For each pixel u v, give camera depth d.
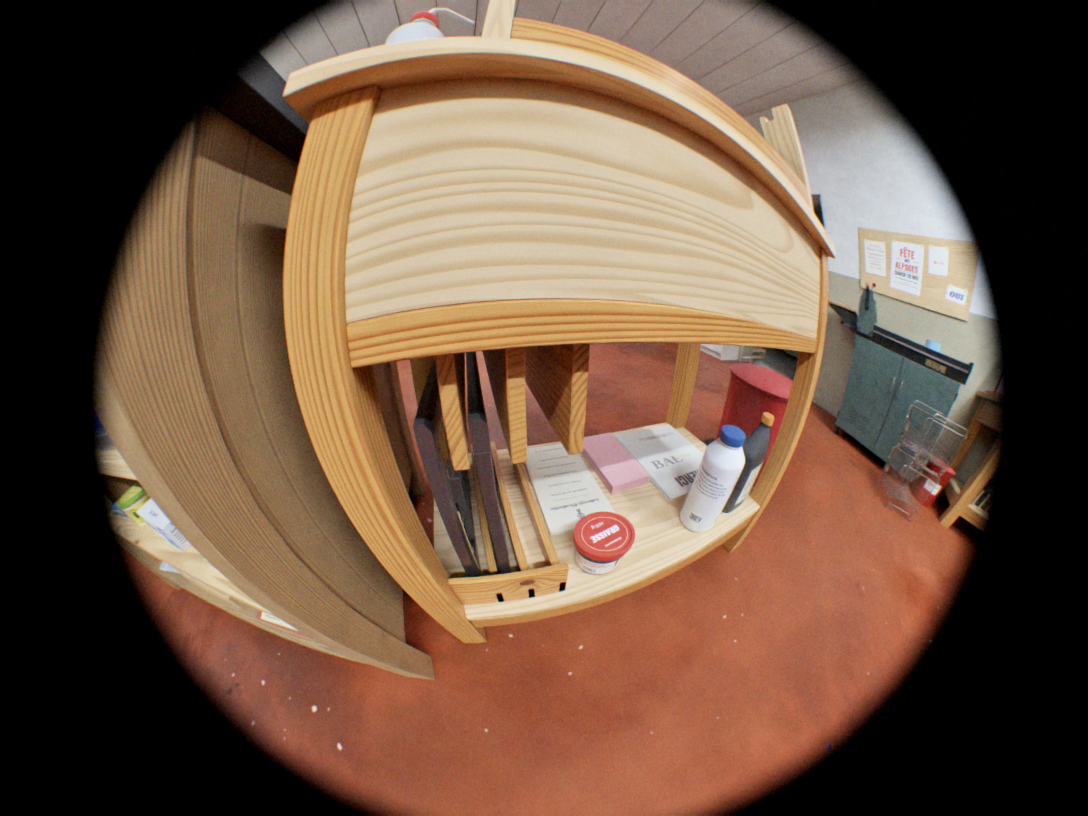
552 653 0.364
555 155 0.120
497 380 0.274
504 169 0.119
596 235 0.154
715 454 0.410
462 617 0.293
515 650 0.368
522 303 0.159
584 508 0.545
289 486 0.167
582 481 0.626
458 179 0.114
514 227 0.139
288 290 0.095
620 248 0.161
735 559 0.527
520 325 0.165
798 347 0.279
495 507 0.276
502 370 0.221
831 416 1.260
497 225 0.136
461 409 0.221
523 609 0.332
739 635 0.288
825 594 0.234
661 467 0.662
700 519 0.442
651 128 0.115
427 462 0.233
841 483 0.612
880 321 0.595
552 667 0.326
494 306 0.155
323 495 0.241
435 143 0.094
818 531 0.464
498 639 0.394
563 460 0.701
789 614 0.260
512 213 0.135
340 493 0.163
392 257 0.125
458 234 0.132
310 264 0.096
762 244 0.188
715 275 0.189
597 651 0.362
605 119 0.108
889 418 0.478
